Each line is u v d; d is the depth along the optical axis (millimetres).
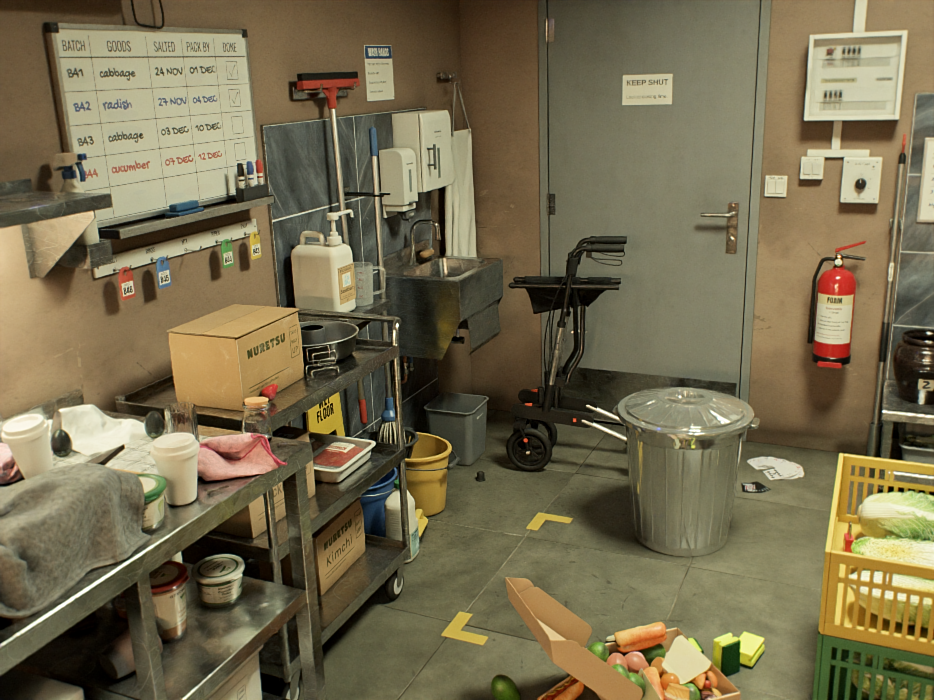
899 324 3804
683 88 3912
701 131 3929
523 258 4427
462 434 4010
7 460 1911
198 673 1860
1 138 2118
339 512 2899
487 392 4712
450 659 2732
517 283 3789
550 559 3266
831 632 2174
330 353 2717
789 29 3681
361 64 3499
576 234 4286
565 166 4218
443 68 4129
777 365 4067
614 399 4433
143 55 2468
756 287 4011
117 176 2422
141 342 2579
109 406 2491
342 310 3114
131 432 2143
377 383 3812
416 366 4124
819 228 3839
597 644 2591
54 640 1989
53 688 1668
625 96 4019
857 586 2120
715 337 4149
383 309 3297
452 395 4223
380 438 3623
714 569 3162
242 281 2963
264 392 2423
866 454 4013
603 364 4409
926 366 3497
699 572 3147
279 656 2523
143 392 2529
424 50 3950
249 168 2827
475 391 4740
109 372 2480
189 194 2678
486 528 3504
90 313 2403
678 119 3955
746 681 2586
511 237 4423
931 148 3572
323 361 2720
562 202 4271
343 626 2915
